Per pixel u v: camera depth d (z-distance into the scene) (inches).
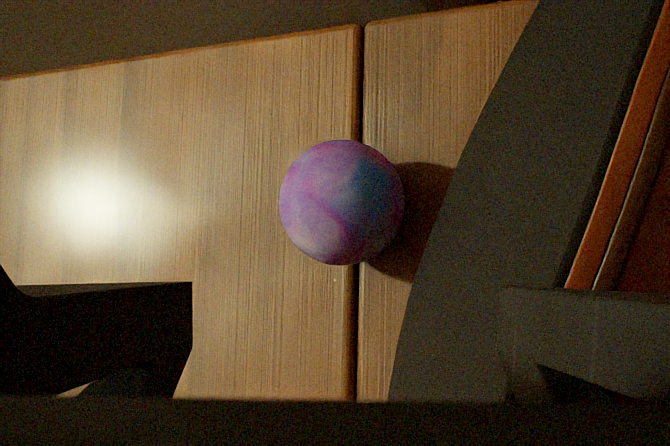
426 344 8.24
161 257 11.95
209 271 11.59
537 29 8.29
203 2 27.52
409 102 10.69
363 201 9.42
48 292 3.49
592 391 4.41
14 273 13.05
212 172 11.78
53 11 21.36
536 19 8.52
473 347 6.81
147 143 12.31
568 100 6.48
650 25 5.58
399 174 10.61
